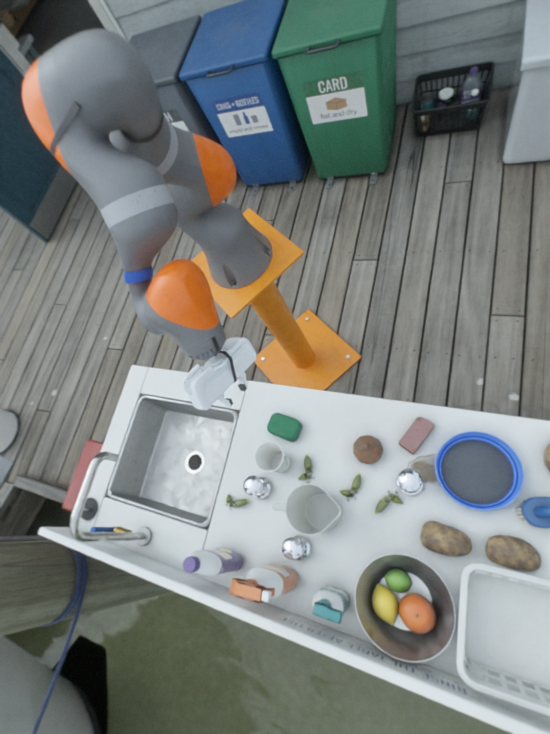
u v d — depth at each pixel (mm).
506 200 2109
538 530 853
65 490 2435
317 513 1028
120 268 3041
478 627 829
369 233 2344
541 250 1950
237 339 918
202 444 1406
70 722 2314
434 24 2175
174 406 1391
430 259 2145
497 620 822
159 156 833
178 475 1396
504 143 2189
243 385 948
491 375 1830
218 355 913
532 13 1759
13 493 2596
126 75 633
